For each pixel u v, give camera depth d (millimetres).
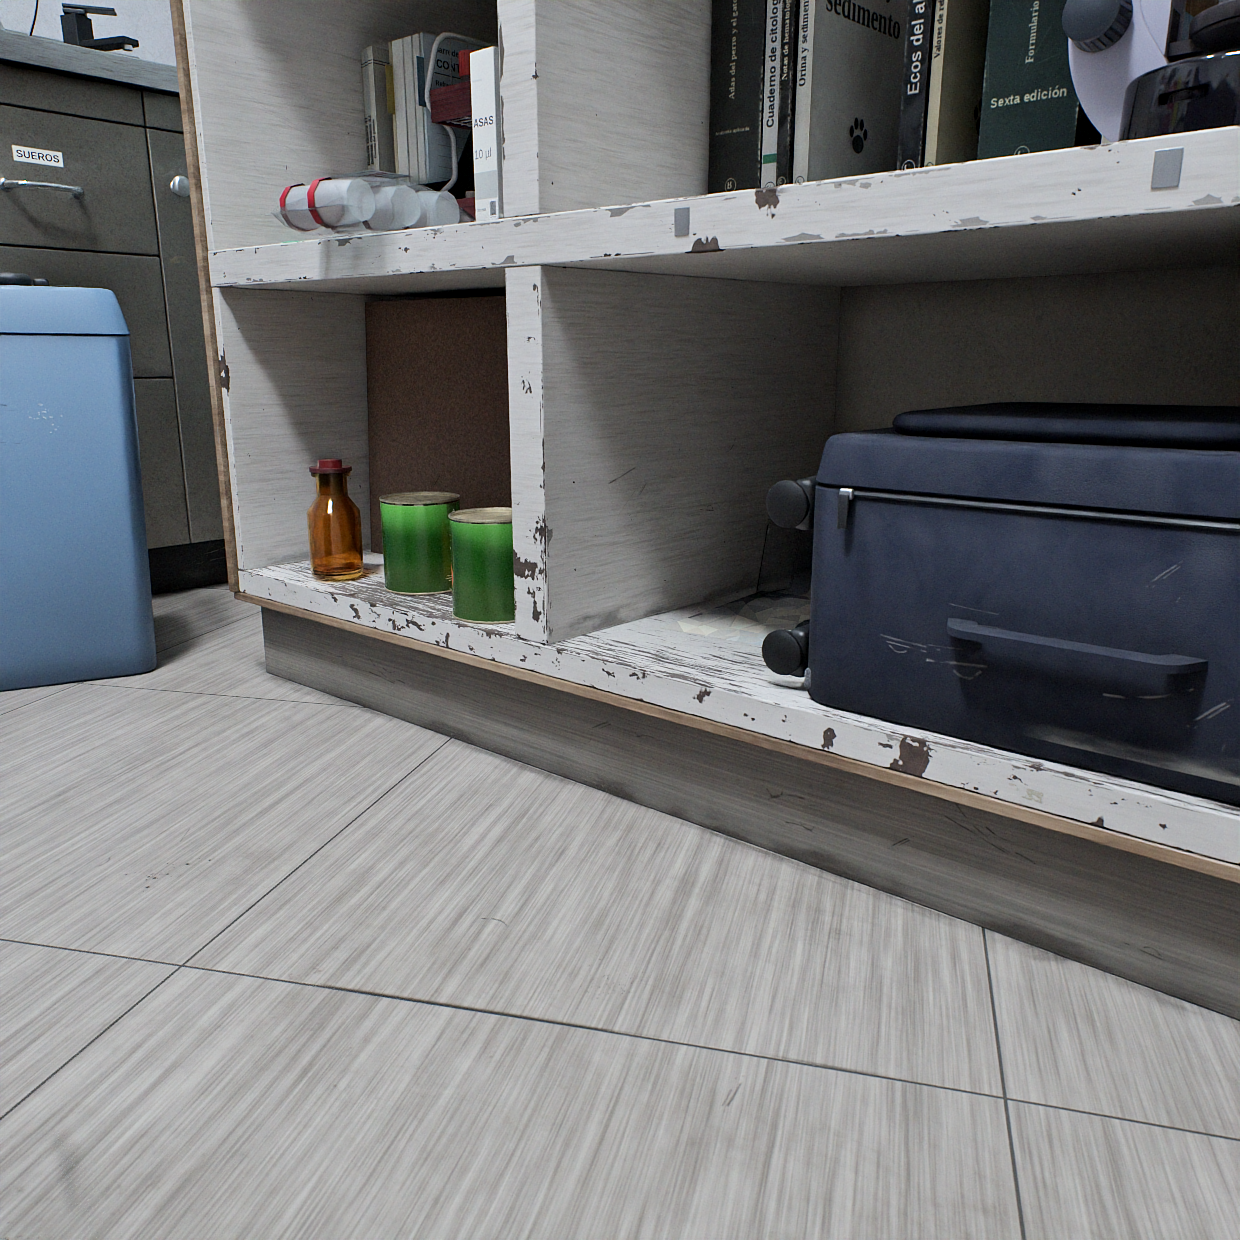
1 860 1023
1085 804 788
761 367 1348
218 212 1428
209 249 1437
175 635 1817
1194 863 744
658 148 1147
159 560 2120
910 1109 684
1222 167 663
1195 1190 623
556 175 1047
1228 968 773
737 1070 720
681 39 1147
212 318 1460
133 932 894
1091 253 978
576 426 1122
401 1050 741
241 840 1058
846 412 1481
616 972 831
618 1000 796
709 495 1310
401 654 1369
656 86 1130
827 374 1463
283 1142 658
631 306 1155
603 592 1195
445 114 1444
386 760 1260
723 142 1177
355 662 1441
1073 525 773
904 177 792
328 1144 656
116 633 1567
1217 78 694
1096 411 898
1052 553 786
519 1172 633
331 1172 634
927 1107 686
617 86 1089
